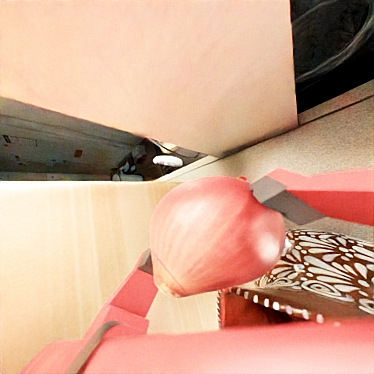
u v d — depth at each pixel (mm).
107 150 2248
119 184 127
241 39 58
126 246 113
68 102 73
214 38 56
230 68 70
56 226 88
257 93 92
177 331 117
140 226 128
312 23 534
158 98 81
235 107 103
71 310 79
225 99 92
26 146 1749
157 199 154
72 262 87
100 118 88
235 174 213
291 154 163
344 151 133
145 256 74
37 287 74
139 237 123
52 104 72
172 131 120
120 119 93
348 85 550
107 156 2469
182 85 75
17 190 81
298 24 536
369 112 122
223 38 56
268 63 72
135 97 77
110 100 76
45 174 2366
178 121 107
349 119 131
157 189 158
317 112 146
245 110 109
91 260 94
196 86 78
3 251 70
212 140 154
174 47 56
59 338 73
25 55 50
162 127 111
